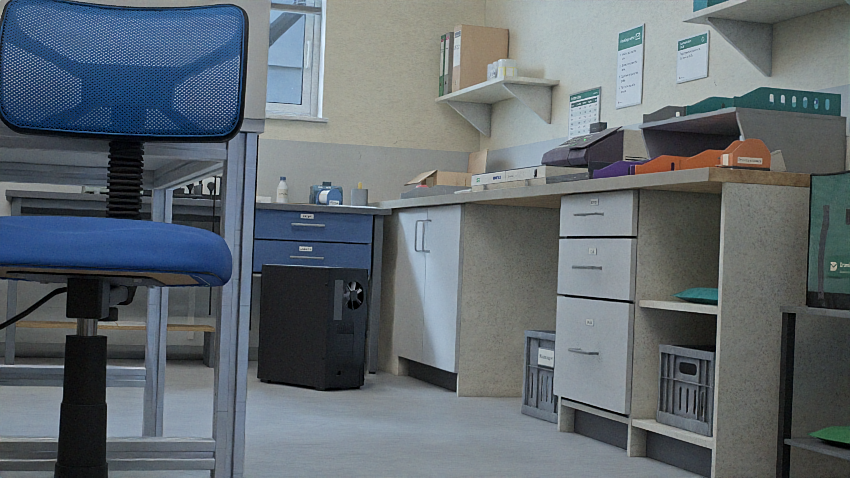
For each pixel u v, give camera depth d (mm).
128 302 1972
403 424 4216
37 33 1957
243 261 2188
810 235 3199
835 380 3357
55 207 5531
